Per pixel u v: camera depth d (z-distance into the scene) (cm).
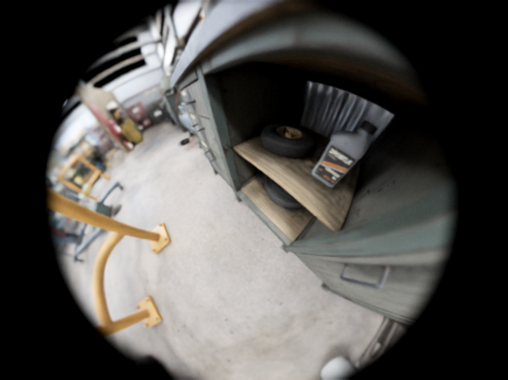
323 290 44.2
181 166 114.1
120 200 89.1
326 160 25.4
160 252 59.5
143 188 98.4
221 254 62.4
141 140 224.5
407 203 6.5
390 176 13.3
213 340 27.0
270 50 5.3
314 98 48.0
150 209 81.3
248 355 21.2
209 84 18.1
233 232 70.9
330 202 27.3
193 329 30.1
